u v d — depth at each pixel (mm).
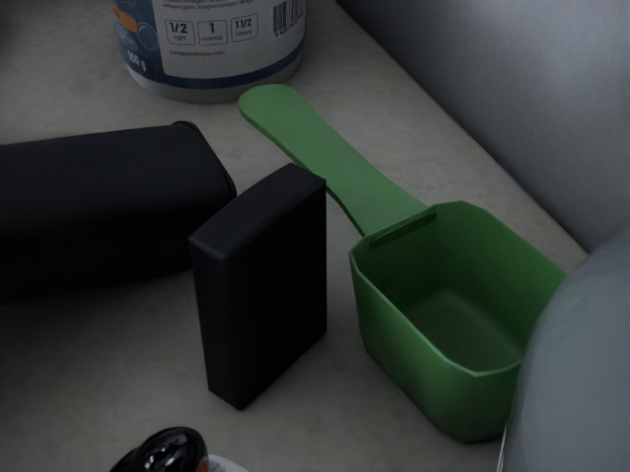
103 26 404
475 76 356
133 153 260
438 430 244
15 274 236
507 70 335
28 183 237
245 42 341
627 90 278
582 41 291
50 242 236
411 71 404
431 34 379
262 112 291
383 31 419
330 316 274
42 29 403
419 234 260
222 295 220
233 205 224
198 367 261
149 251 263
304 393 253
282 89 300
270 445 241
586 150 305
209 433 244
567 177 319
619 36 274
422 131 343
